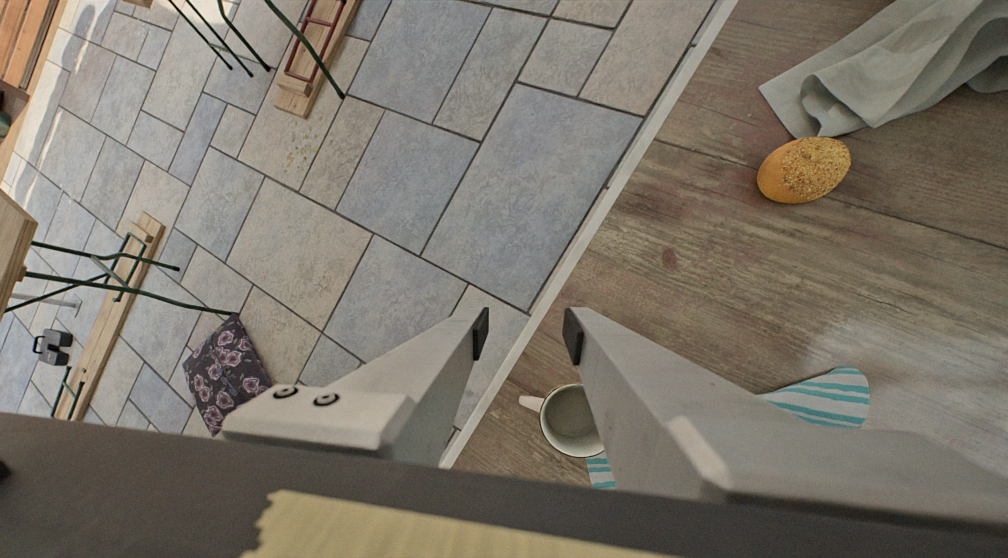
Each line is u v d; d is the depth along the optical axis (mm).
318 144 1550
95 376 1992
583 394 400
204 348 1541
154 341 1862
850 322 329
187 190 1849
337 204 1494
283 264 1577
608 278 405
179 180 1880
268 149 1656
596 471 393
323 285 1489
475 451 447
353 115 1492
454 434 1244
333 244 1484
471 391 1228
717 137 376
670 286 383
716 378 52
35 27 2442
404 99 1406
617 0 1141
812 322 338
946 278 308
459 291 1269
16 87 2483
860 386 308
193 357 1568
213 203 1769
